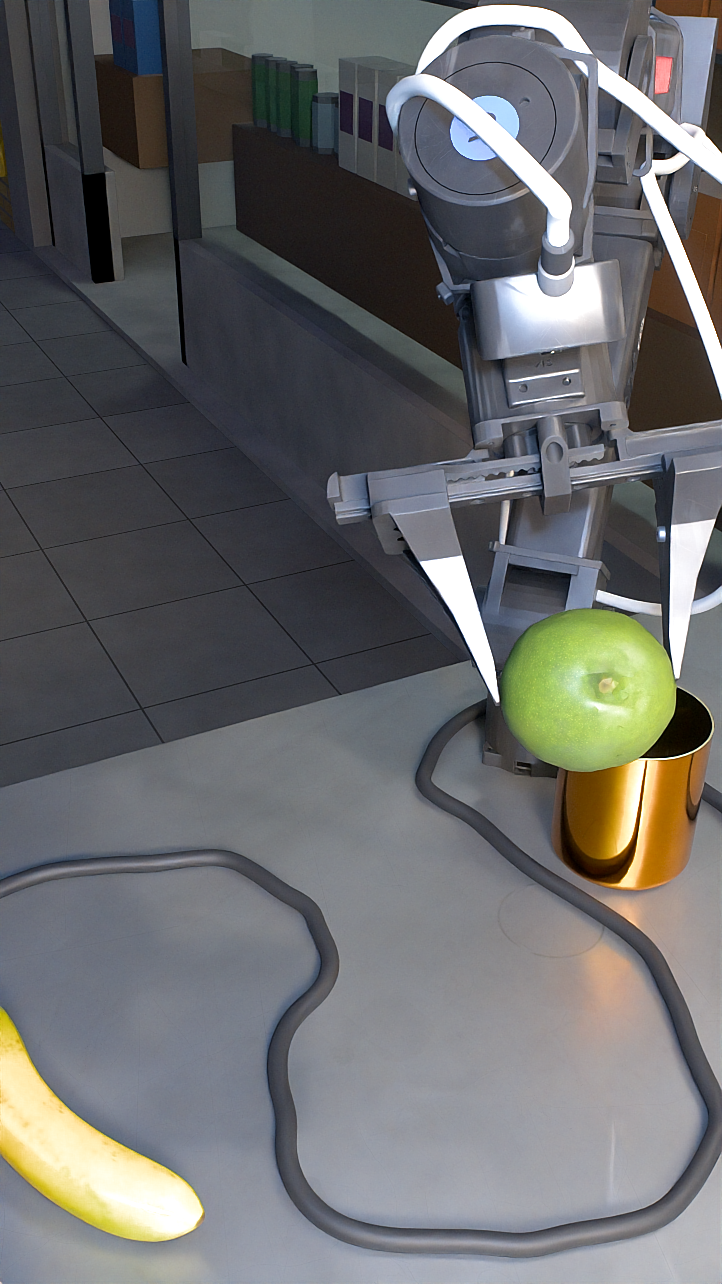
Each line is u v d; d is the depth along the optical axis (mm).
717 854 753
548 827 773
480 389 497
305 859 747
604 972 675
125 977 669
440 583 489
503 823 775
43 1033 637
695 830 771
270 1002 655
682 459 469
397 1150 583
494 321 415
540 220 455
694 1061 615
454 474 493
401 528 481
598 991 663
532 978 671
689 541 480
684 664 925
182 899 718
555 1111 601
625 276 741
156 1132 590
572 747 466
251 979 668
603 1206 560
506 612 743
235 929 699
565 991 663
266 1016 648
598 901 706
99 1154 544
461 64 446
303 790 800
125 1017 646
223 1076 616
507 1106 603
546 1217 555
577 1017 649
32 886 726
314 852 752
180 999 657
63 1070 619
